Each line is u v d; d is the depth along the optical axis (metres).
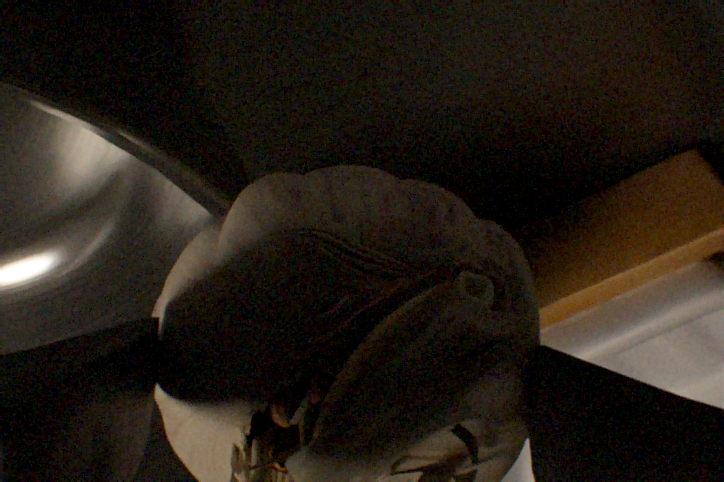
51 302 0.397
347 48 0.352
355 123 0.372
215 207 0.264
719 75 0.364
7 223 0.391
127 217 0.382
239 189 0.294
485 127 0.375
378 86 0.362
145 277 0.380
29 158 0.373
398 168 0.385
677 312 0.354
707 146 0.385
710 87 0.368
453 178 0.389
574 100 0.369
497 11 0.345
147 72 0.278
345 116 0.369
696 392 0.425
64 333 0.394
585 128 0.377
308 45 0.350
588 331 0.367
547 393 0.223
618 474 0.194
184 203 0.364
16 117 0.361
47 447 0.176
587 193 0.397
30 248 0.396
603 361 0.412
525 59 0.357
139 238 0.381
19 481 0.166
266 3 0.339
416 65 0.357
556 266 0.379
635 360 0.417
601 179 0.393
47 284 0.397
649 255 0.360
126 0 0.302
